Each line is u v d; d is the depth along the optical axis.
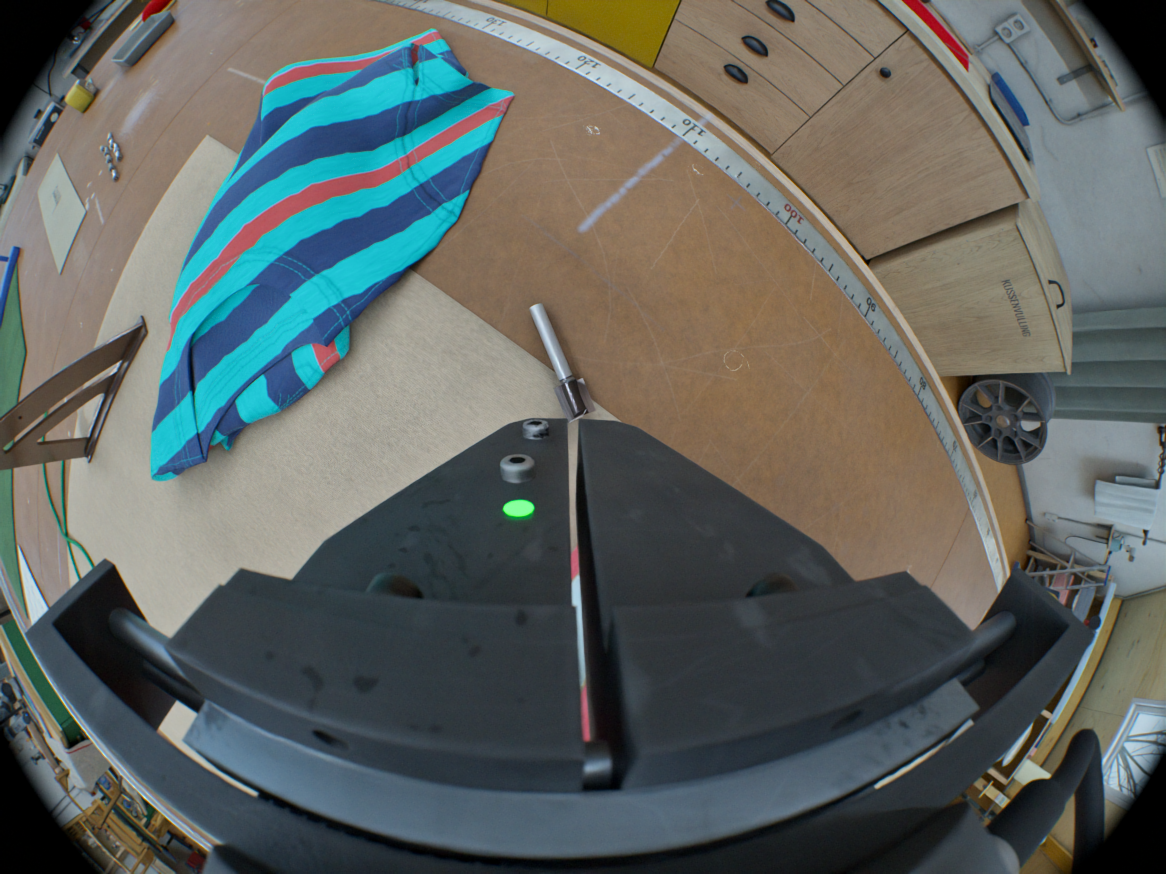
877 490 0.248
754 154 0.215
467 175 0.185
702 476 0.067
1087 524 1.052
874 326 0.237
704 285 0.214
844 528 0.244
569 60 0.188
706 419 0.220
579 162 0.197
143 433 0.156
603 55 0.191
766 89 0.799
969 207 0.604
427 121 0.171
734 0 0.534
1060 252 0.576
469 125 0.181
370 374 0.188
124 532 0.153
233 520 0.177
